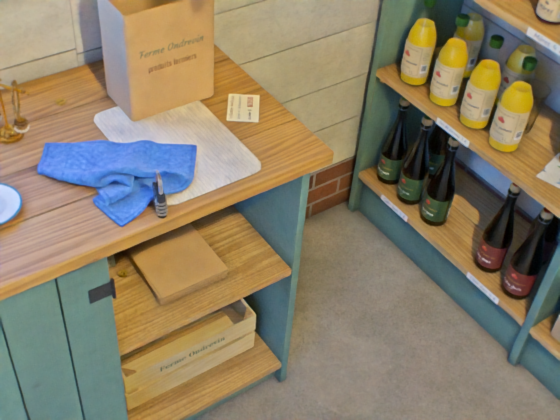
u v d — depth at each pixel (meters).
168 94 1.733
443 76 2.245
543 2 1.872
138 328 1.823
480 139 2.213
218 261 1.952
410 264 2.698
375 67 2.444
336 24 2.297
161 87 1.709
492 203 2.654
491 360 2.428
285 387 2.315
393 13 2.321
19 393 1.623
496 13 1.959
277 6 2.121
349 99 2.549
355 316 2.521
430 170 2.696
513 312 2.319
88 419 1.828
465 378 2.375
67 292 1.519
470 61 2.377
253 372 2.232
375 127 2.624
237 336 2.200
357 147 2.739
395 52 2.440
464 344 2.466
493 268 2.402
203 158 1.650
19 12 1.703
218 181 1.601
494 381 2.373
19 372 1.583
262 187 1.627
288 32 2.205
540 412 2.304
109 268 1.949
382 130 2.658
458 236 2.530
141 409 2.126
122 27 1.568
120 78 1.687
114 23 1.599
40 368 1.614
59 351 1.615
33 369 1.603
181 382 2.179
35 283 1.418
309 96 2.426
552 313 2.316
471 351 2.449
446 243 2.504
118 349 1.728
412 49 2.303
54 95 1.781
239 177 1.613
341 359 2.398
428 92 2.364
